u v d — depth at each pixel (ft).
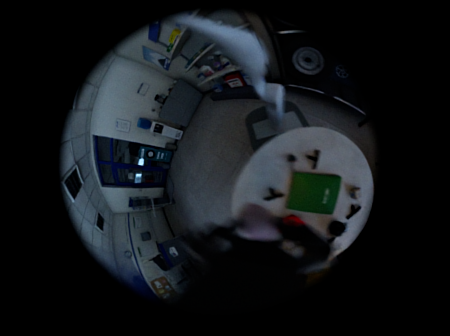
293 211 0.626
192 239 0.183
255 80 0.498
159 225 8.121
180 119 5.842
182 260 2.343
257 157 1.046
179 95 4.530
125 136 3.976
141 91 3.027
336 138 0.323
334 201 0.276
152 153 6.748
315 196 0.468
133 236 4.038
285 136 0.806
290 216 0.602
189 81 4.244
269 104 0.956
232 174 3.184
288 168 0.765
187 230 5.255
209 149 4.248
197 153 4.956
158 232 7.012
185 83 4.128
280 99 0.647
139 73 1.861
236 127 3.288
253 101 2.797
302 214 0.539
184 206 5.604
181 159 6.537
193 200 4.787
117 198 4.656
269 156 0.938
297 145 0.702
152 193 8.699
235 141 3.257
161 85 3.840
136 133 4.680
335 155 0.348
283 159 0.816
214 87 3.371
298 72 0.722
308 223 0.446
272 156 0.912
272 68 1.372
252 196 1.019
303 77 0.753
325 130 0.427
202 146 4.697
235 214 1.136
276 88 0.548
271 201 0.840
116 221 3.670
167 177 9.302
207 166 4.197
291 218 0.575
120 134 3.526
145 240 4.701
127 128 3.812
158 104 4.776
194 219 4.607
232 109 3.531
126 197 5.713
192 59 1.443
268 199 0.831
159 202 7.617
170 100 4.349
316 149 0.533
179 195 6.308
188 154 5.753
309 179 0.554
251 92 2.424
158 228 7.580
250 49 0.164
